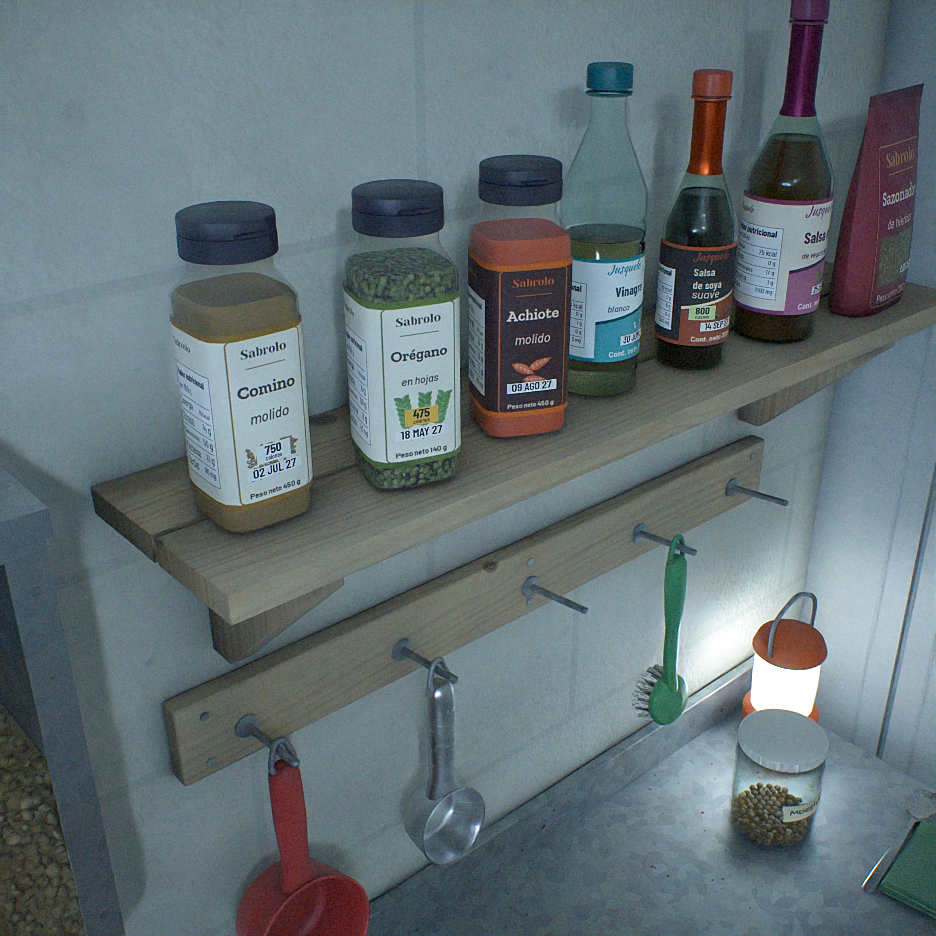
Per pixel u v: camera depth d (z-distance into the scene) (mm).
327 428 853
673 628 1190
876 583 1466
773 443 1371
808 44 920
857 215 1037
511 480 776
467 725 1154
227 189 770
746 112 1119
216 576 664
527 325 792
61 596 791
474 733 1166
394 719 1074
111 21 680
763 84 1122
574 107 961
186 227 632
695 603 1376
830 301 1091
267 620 797
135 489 764
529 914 1199
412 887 1157
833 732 1596
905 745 1506
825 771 1397
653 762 1401
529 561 1088
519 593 1096
